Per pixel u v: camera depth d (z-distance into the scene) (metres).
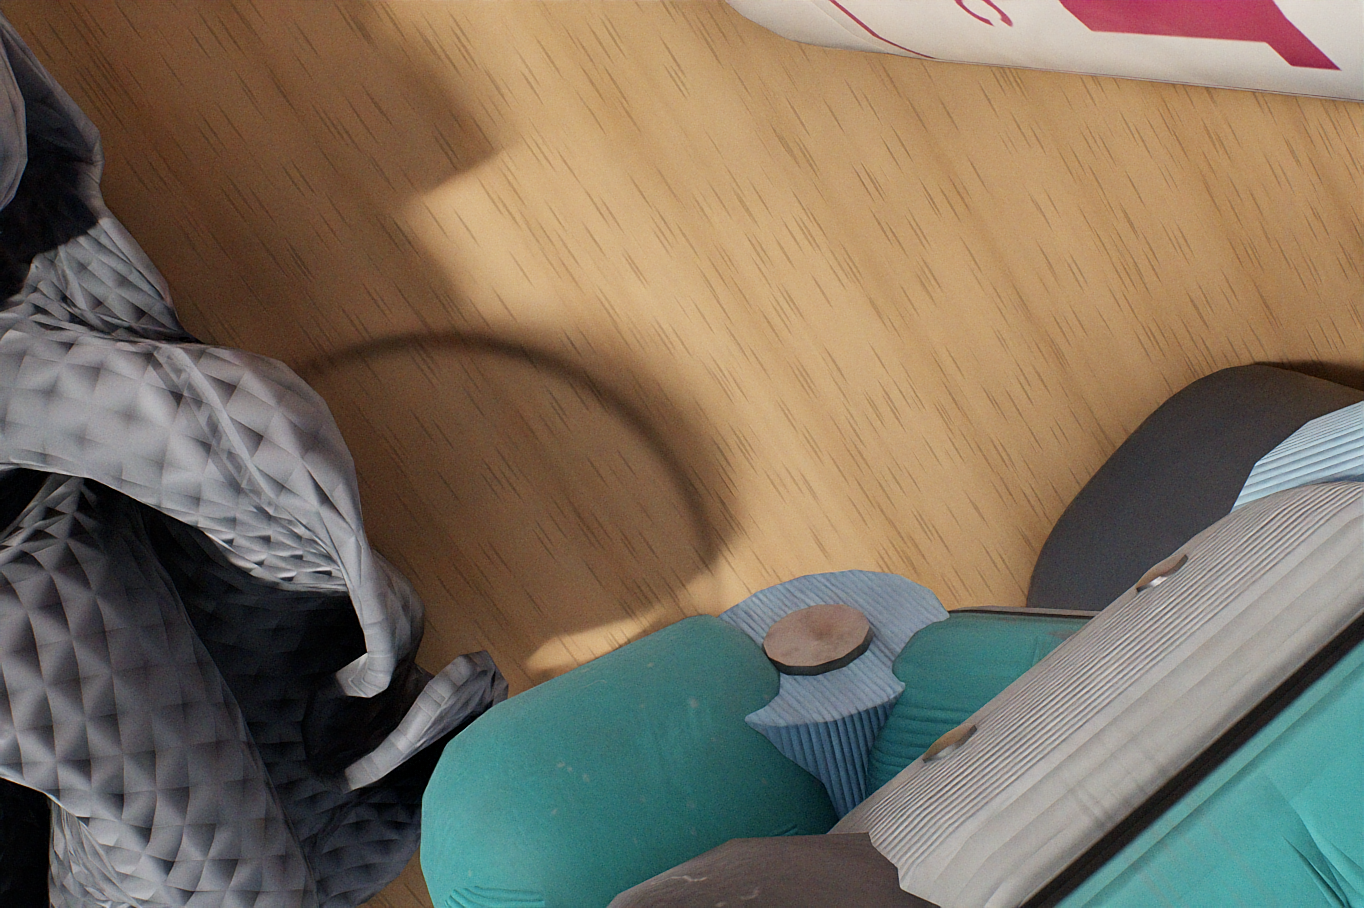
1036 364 0.276
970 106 0.265
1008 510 0.279
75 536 0.203
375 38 0.237
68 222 0.204
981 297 0.271
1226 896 0.066
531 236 0.248
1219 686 0.069
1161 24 0.161
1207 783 0.067
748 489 0.265
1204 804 0.067
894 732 0.107
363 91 0.238
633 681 0.111
